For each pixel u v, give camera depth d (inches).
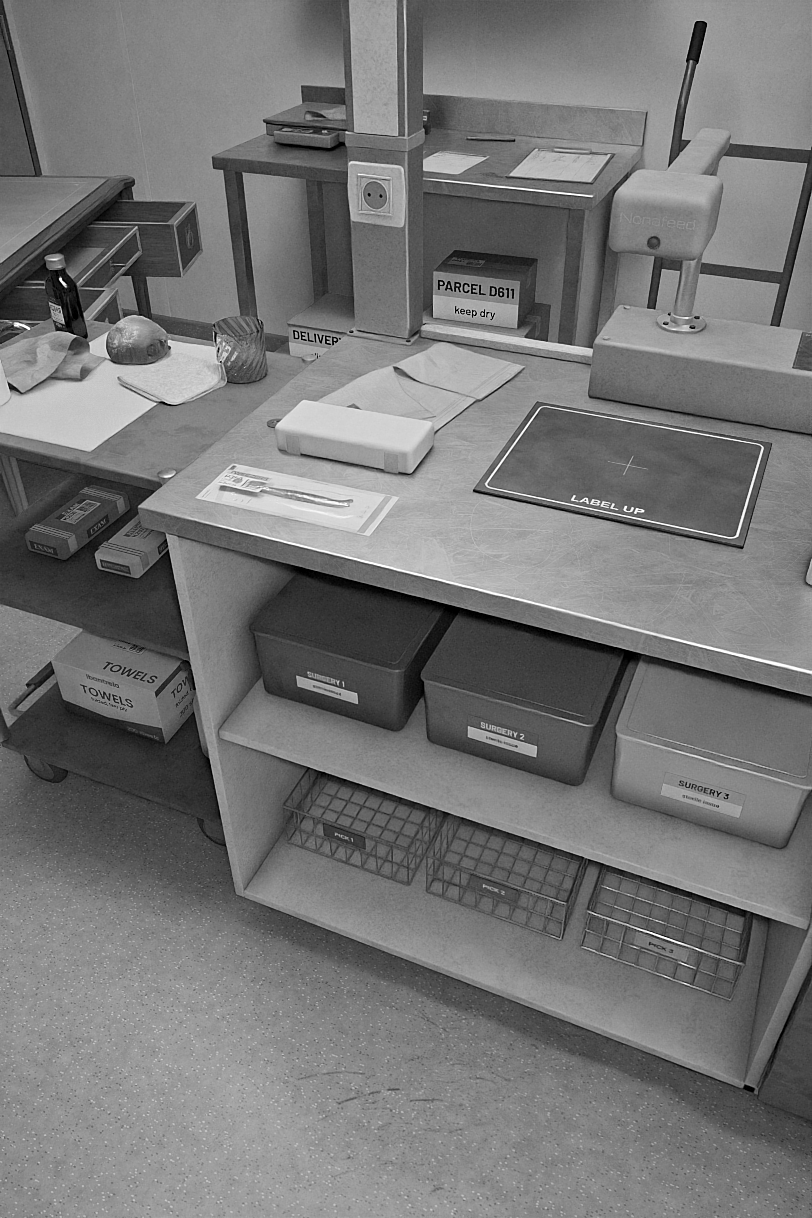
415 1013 62.87
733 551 42.07
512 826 50.34
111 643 75.38
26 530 69.71
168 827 75.09
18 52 130.92
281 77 119.04
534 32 105.09
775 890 46.99
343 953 66.35
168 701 73.19
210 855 72.95
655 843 49.28
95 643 75.40
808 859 48.42
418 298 60.10
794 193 103.99
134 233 104.05
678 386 51.59
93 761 73.03
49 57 130.10
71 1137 56.95
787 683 36.53
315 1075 59.73
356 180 55.35
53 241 95.29
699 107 102.92
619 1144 56.39
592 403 53.49
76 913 69.04
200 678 53.13
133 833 74.66
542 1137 56.73
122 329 62.14
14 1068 60.23
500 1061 60.32
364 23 50.54
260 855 66.14
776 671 36.42
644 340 51.94
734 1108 57.95
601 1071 59.78
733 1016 57.66
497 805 51.33
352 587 58.05
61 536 66.40
